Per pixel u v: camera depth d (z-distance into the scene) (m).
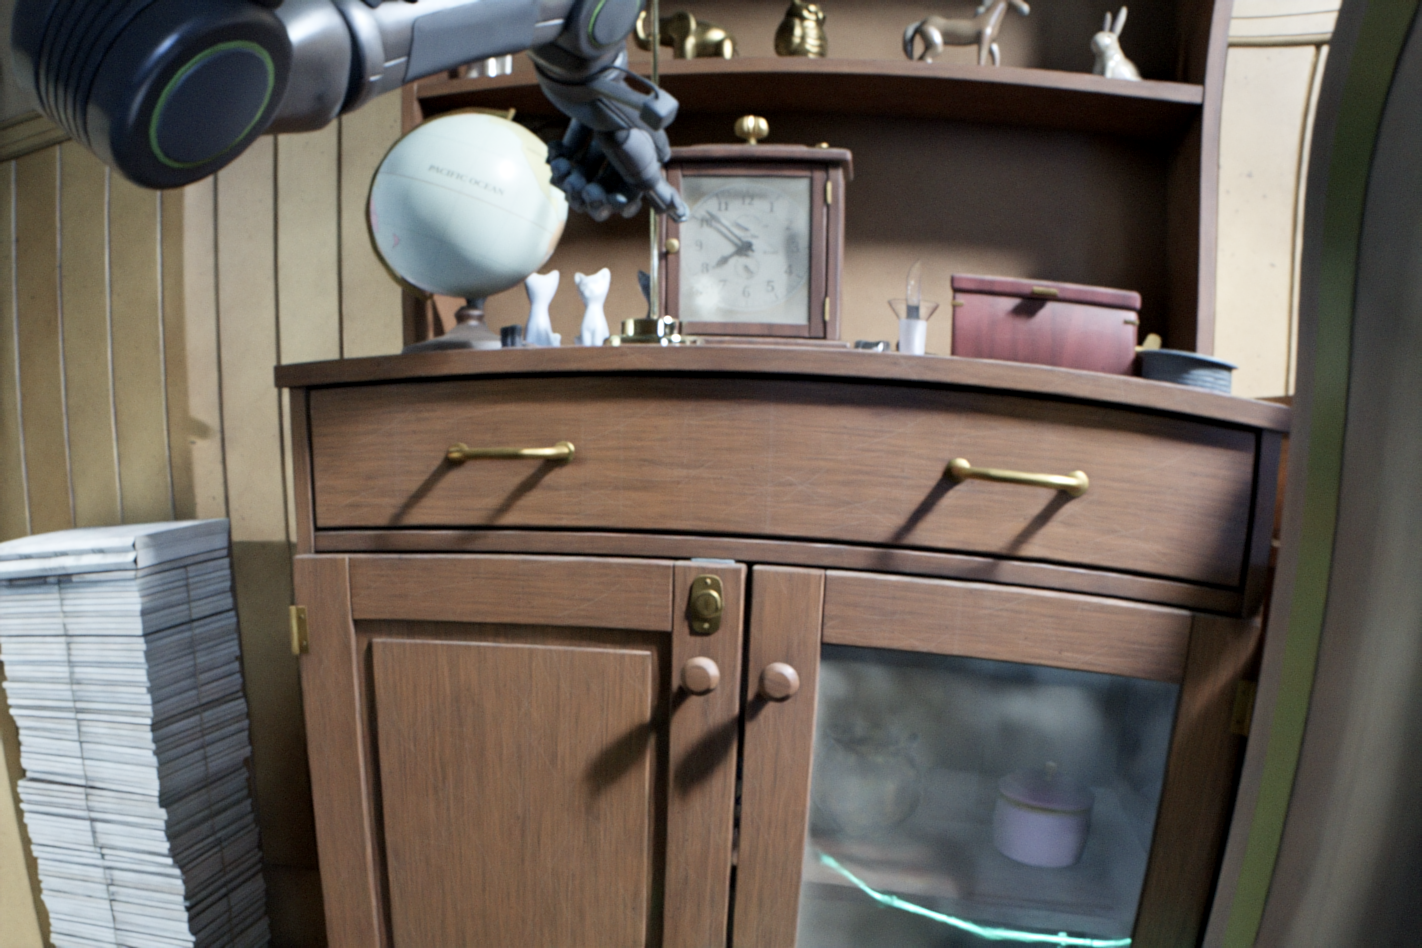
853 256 1.077
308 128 0.469
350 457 0.931
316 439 0.931
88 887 1.517
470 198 0.835
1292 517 0.176
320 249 1.242
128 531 1.303
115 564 1.244
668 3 0.982
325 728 1.037
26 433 1.469
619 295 1.167
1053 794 0.995
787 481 0.842
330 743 1.042
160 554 1.281
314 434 0.929
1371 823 0.142
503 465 0.899
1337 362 0.143
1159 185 0.933
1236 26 0.838
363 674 1.007
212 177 1.224
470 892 1.073
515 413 0.876
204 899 1.511
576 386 0.852
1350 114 0.130
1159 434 0.738
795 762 0.924
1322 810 0.156
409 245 0.877
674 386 0.832
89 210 1.282
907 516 0.827
